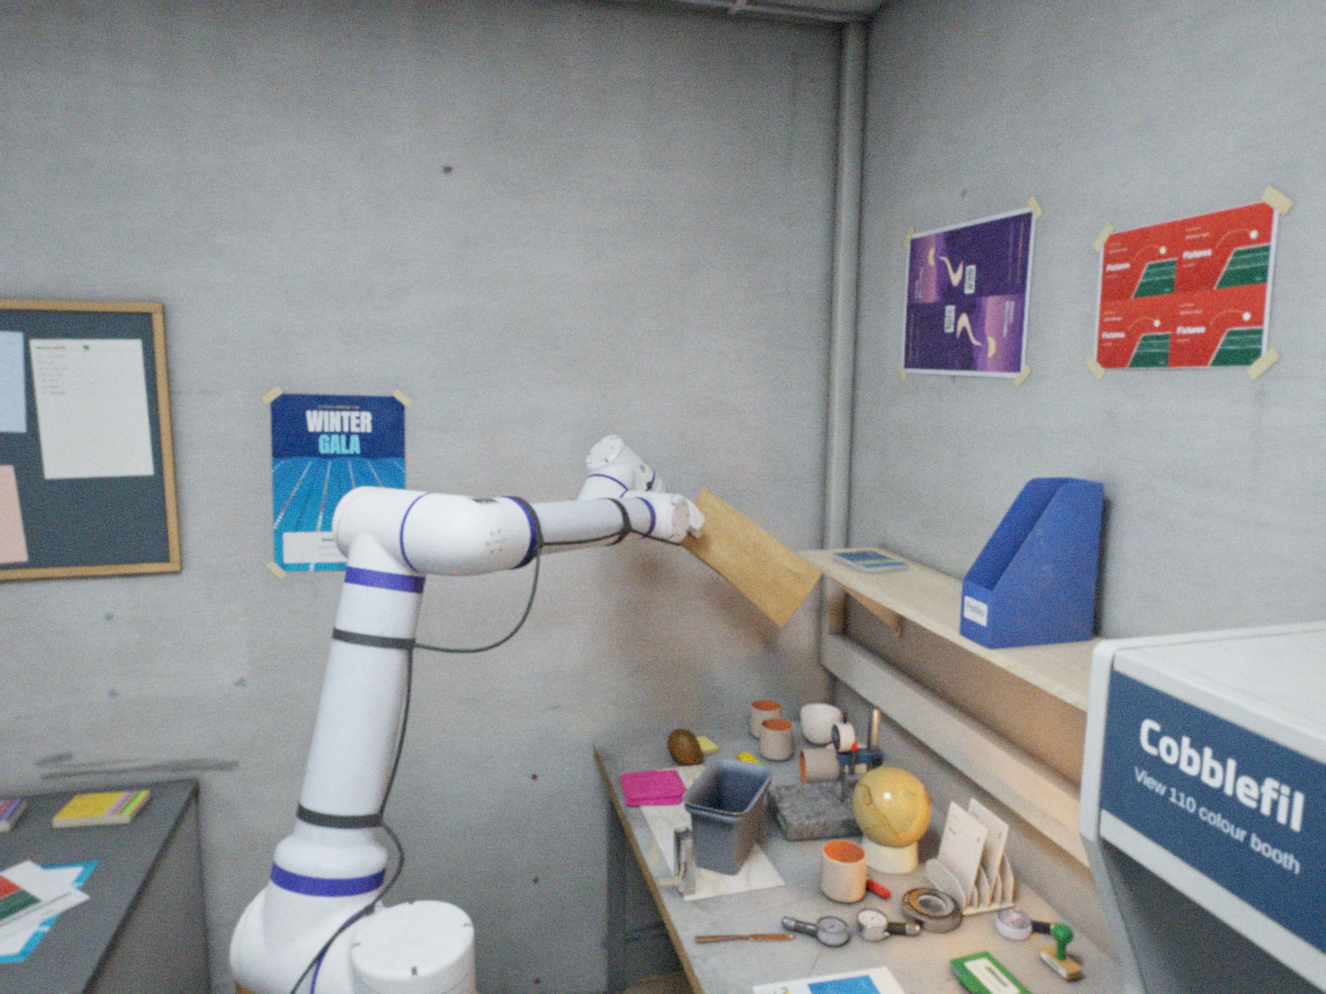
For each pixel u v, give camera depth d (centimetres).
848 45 220.4
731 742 223.0
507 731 226.5
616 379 221.3
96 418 190.7
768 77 220.9
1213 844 56.4
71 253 186.3
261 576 205.4
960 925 150.6
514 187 208.3
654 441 226.1
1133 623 142.5
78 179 184.8
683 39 214.0
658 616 233.1
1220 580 126.6
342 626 126.9
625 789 196.3
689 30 214.1
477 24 201.2
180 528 199.4
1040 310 161.9
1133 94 139.4
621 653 231.8
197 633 203.4
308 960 116.1
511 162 207.4
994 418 175.9
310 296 199.8
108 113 184.6
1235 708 54.7
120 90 184.6
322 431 204.3
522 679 225.6
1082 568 144.7
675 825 182.3
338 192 198.4
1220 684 57.5
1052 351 159.1
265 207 194.9
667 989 227.5
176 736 205.3
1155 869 61.2
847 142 223.6
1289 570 116.4
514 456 217.1
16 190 182.2
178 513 198.8
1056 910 162.3
